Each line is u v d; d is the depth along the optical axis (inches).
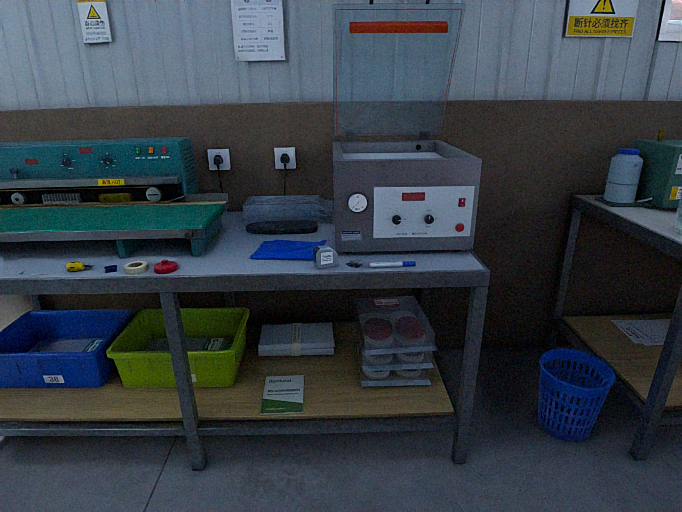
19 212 60.87
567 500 53.91
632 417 67.40
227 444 63.88
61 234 52.50
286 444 63.81
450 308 83.39
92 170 63.94
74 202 63.72
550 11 70.04
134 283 49.03
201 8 69.07
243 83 72.82
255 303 82.25
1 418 57.94
